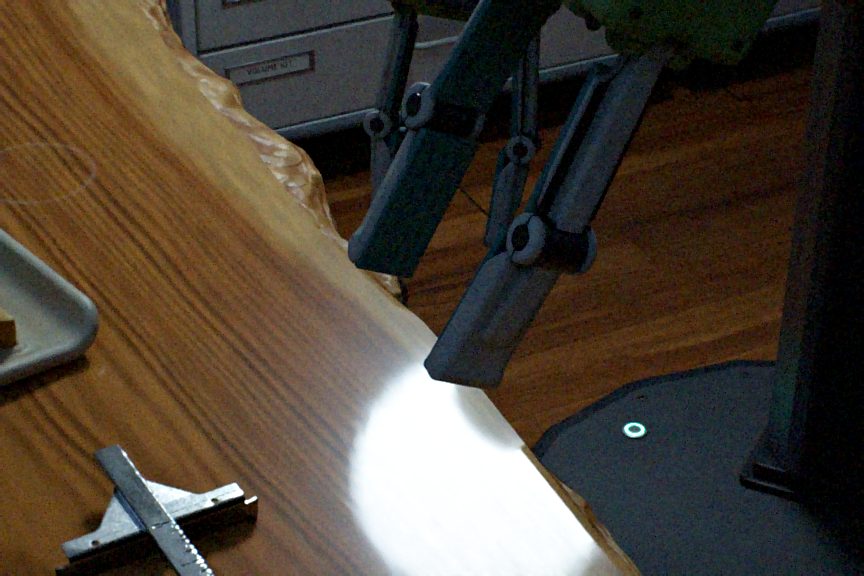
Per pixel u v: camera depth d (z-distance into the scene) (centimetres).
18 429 91.8
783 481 168.5
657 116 274.1
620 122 66.3
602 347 230.4
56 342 95.7
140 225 106.0
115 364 96.0
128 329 98.3
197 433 91.7
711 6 64.5
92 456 90.3
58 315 97.1
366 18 249.4
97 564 83.6
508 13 71.8
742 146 267.8
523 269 68.3
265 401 93.7
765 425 176.2
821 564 161.5
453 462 90.2
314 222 106.5
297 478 89.2
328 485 88.9
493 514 87.4
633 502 167.5
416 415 93.0
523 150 121.9
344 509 87.5
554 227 67.5
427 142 73.4
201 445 91.0
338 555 85.1
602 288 240.1
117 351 96.8
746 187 259.3
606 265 244.2
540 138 123.8
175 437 91.5
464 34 72.2
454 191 75.2
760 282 241.5
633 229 250.8
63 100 116.8
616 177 261.0
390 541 85.9
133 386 94.6
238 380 95.0
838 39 147.3
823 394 162.8
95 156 111.7
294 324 98.8
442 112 73.6
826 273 157.1
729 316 235.7
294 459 90.3
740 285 240.9
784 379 165.2
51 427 92.0
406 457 90.5
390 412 93.2
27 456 90.3
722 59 66.0
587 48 265.9
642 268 243.7
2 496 88.0
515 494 88.5
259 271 102.6
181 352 96.8
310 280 102.0
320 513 87.3
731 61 66.2
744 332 233.1
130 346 97.2
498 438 91.7
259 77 246.1
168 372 95.5
